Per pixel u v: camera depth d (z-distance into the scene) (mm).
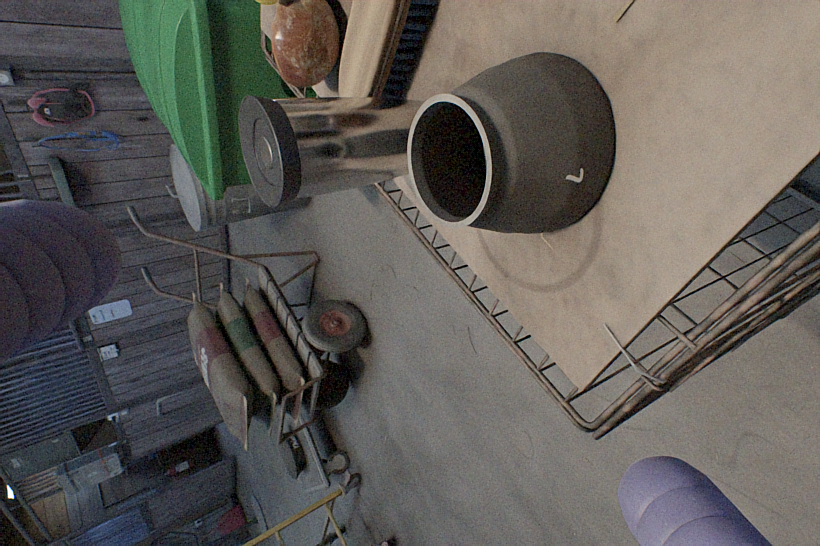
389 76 492
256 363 2379
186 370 5502
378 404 2739
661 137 314
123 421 5515
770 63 264
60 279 60
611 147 336
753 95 272
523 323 456
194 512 7921
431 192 378
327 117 388
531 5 366
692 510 80
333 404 2840
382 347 2512
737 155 284
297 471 3336
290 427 3529
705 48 284
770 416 1084
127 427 5626
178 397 5756
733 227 295
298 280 3285
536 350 1592
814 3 246
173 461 8639
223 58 1165
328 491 3970
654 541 82
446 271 558
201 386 3154
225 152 1322
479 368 1872
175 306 4667
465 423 2055
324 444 3751
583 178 334
